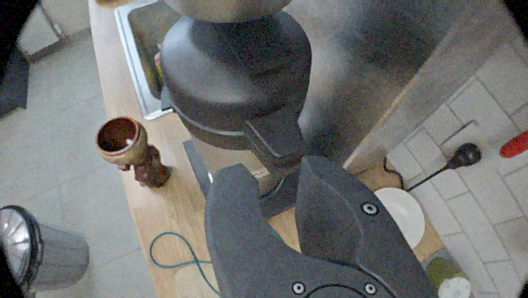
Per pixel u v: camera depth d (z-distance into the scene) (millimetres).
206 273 481
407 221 539
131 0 813
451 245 515
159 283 472
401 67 227
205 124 243
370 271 82
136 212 525
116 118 393
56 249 1018
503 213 369
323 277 80
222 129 243
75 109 1663
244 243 90
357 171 529
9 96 1462
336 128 387
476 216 427
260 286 77
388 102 263
